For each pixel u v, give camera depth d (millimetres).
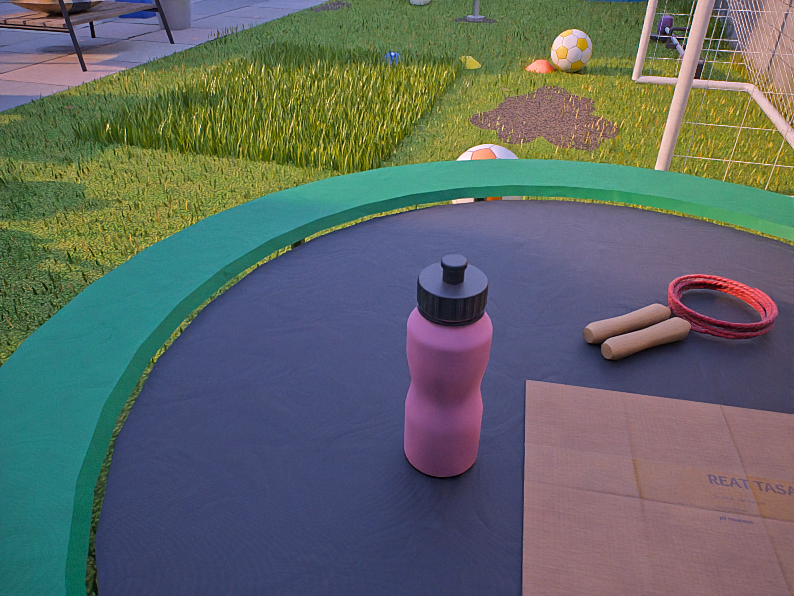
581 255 944
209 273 842
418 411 541
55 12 3214
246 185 1923
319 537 518
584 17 4964
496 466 586
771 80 3017
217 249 900
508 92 2921
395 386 682
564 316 803
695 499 551
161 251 893
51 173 1987
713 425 631
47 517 506
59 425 594
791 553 506
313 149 2045
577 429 624
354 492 558
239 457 592
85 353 689
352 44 3884
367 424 632
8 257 1517
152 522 529
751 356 736
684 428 627
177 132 2308
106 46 3731
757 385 691
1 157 2105
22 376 655
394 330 772
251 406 652
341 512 540
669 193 1098
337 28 4378
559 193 1123
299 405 654
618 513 538
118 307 768
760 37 3324
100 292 797
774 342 760
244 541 514
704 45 4003
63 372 661
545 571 490
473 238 988
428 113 2614
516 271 901
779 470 581
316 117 2383
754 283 880
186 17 4245
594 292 854
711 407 654
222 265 861
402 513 540
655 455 595
